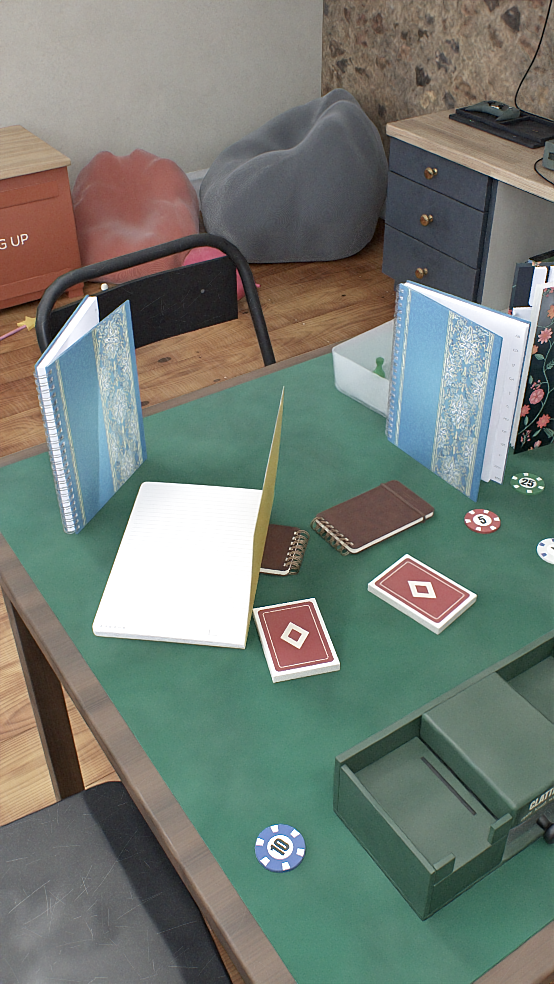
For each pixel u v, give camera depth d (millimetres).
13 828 1044
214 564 944
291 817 736
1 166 2769
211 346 2832
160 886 989
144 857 1016
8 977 916
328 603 924
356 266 3280
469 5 2951
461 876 663
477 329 945
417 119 2785
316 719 811
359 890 688
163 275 1531
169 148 3513
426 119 2784
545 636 793
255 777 765
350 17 3435
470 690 741
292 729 803
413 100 3308
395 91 3374
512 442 1125
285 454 1124
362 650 874
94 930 952
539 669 795
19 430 2478
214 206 3215
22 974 918
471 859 658
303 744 791
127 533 980
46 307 1402
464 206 2623
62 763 1379
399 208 2863
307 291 3125
